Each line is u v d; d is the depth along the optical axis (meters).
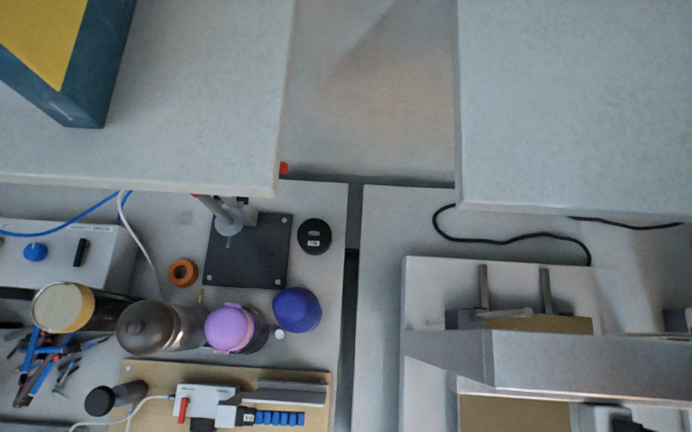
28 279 0.686
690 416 0.694
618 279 0.697
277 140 0.282
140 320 0.525
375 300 0.757
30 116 0.287
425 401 0.641
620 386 0.270
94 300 0.572
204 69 0.298
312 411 0.691
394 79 0.535
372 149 0.742
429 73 0.518
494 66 0.298
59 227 0.658
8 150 0.279
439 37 0.455
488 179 0.271
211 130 0.283
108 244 0.704
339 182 0.917
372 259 0.780
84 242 0.692
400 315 0.730
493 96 0.290
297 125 0.673
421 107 0.596
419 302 0.687
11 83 0.233
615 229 0.795
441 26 0.439
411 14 0.425
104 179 0.273
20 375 0.661
